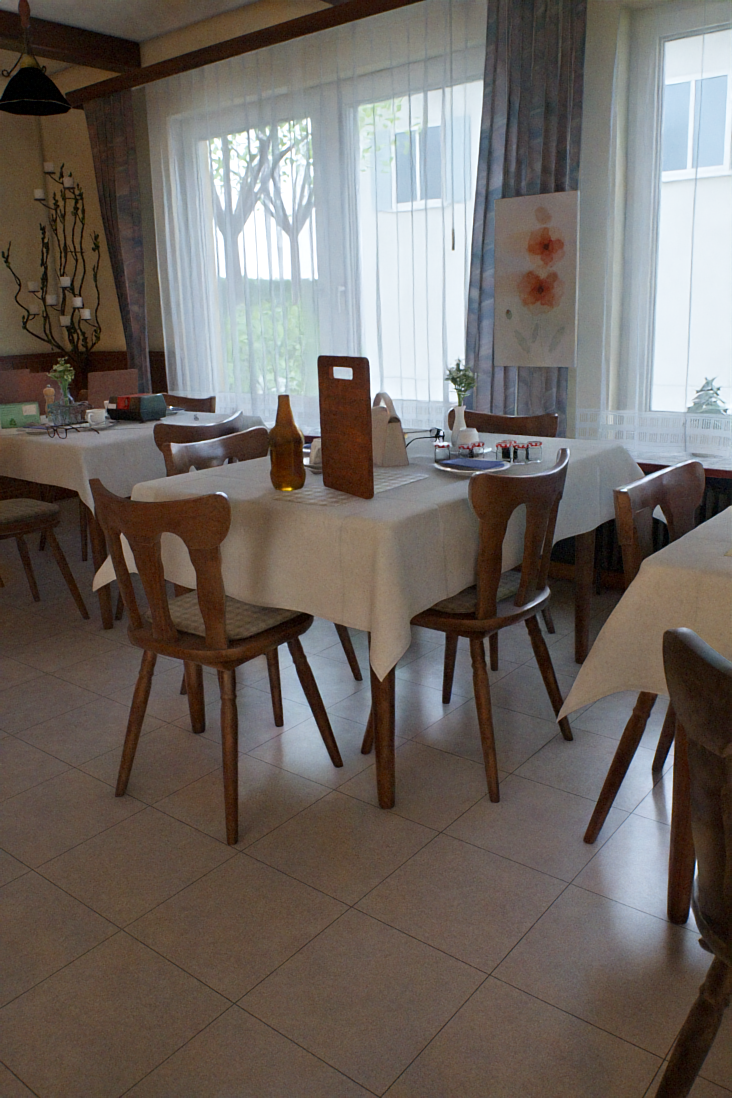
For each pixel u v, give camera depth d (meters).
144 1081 1.386
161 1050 1.446
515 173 3.394
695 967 1.588
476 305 3.671
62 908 1.812
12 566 4.406
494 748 2.160
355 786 2.253
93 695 2.852
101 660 3.145
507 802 2.155
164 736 2.557
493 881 1.857
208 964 1.642
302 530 1.989
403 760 2.376
